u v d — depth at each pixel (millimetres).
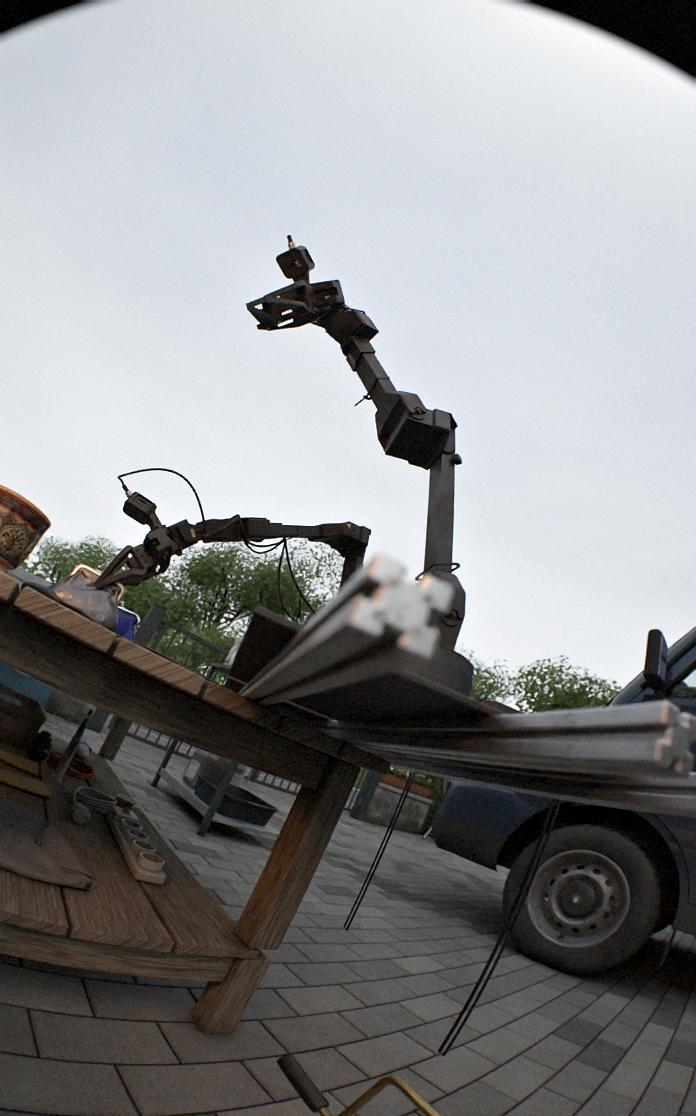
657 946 1614
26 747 1087
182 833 1612
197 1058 399
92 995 457
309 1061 460
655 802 245
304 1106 342
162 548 598
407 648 131
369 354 599
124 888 569
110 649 444
